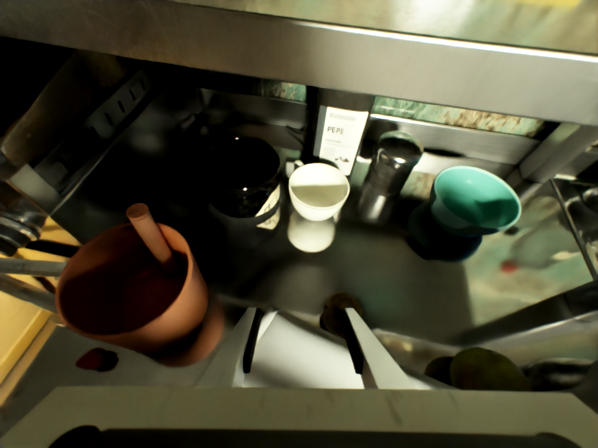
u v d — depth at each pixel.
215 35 0.180
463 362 0.301
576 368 0.293
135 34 0.190
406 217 0.470
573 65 0.154
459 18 0.172
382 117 0.530
